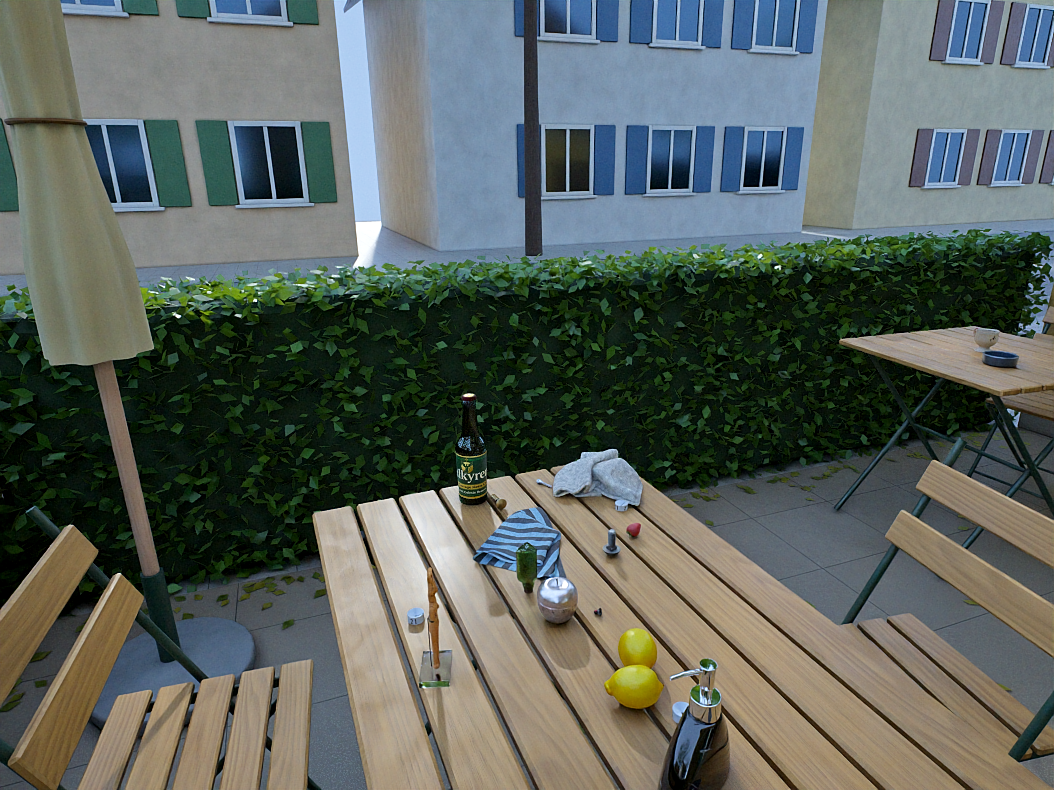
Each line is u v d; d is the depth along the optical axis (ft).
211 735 3.810
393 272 8.410
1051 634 3.520
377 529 4.141
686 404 9.571
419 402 8.028
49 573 3.447
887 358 7.882
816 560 8.070
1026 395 9.260
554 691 2.826
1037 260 11.040
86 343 4.902
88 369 6.755
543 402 8.732
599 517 4.292
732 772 2.434
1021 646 6.575
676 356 9.260
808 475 10.314
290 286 7.393
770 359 9.679
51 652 6.689
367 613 3.348
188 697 4.101
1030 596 3.674
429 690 2.842
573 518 4.238
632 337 8.916
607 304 8.442
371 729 2.646
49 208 4.671
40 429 6.764
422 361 7.955
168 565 7.635
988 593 3.879
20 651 3.016
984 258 10.826
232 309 7.125
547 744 2.565
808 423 10.537
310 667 4.328
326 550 3.917
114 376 5.344
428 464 8.413
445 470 8.523
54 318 4.864
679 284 8.765
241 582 7.800
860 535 8.606
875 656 3.002
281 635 6.888
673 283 8.890
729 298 9.076
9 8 4.301
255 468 7.566
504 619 3.288
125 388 6.927
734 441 9.929
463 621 3.277
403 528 4.148
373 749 2.554
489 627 3.231
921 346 8.194
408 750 2.547
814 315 9.918
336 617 3.321
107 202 4.980
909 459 10.828
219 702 4.049
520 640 3.138
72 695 3.151
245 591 7.629
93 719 5.720
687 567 3.697
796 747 2.535
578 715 2.728
